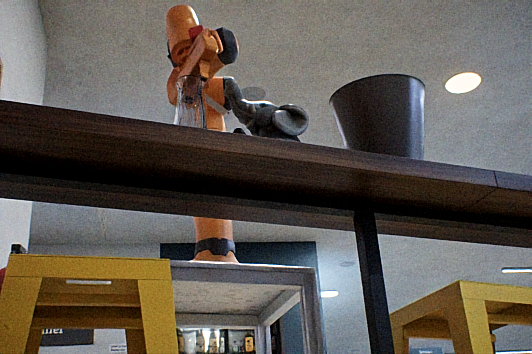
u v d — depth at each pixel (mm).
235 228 6286
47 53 3734
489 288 1617
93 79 4095
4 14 2770
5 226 2791
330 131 4836
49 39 3741
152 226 6113
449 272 7883
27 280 1237
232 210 1696
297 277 1828
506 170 5594
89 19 3619
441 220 1770
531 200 1770
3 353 1160
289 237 6576
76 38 3749
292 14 3695
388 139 1745
